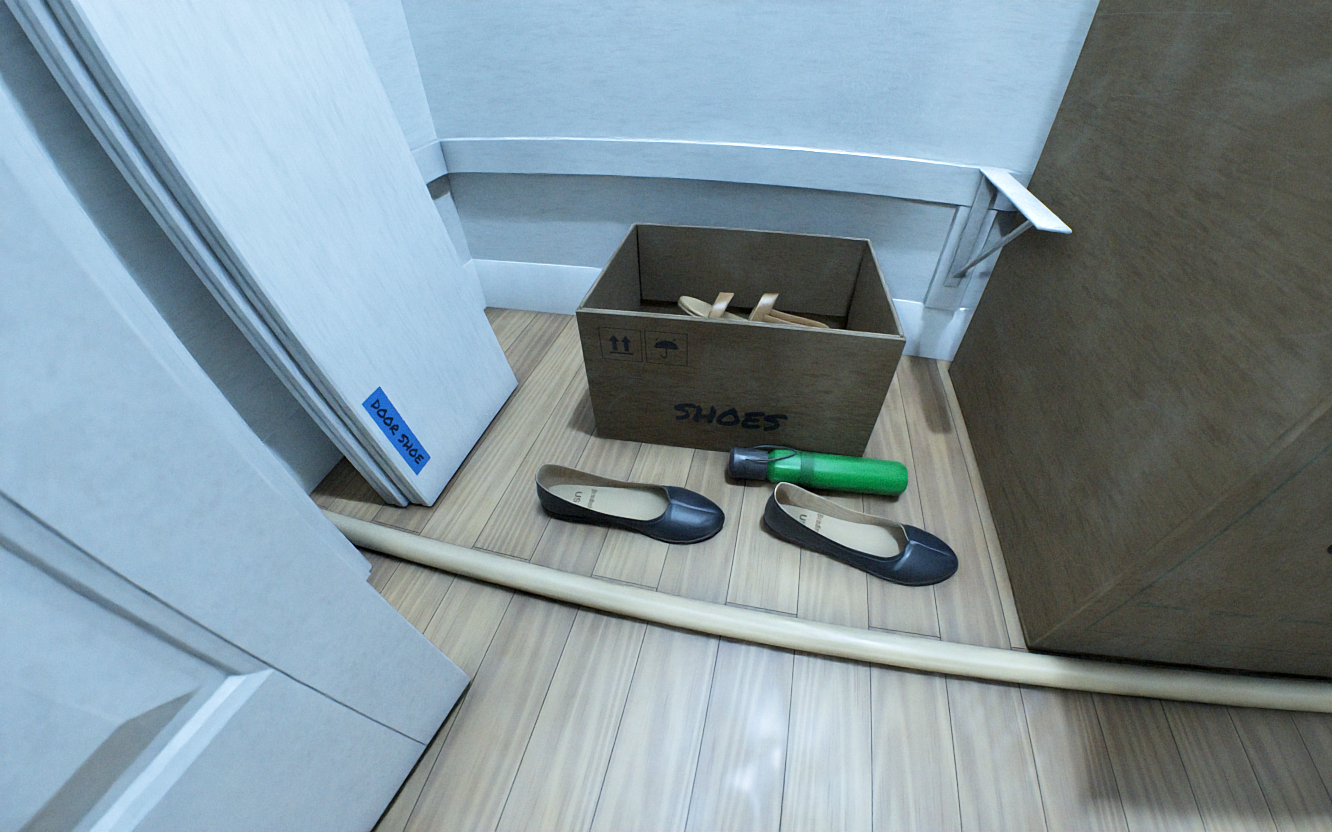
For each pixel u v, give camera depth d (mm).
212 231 369
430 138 791
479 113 764
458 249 930
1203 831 339
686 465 693
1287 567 314
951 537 595
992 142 634
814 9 577
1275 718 399
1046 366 536
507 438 735
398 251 562
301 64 417
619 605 508
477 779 400
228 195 368
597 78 693
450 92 747
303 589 258
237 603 221
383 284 543
